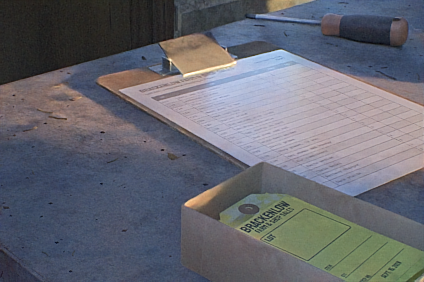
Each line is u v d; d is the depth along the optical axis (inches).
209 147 26.44
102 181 24.39
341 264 18.34
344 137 27.37
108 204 23.15
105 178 24.57
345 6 42.42
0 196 23.41
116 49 108.07
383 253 18.80
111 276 19.96
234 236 18.78
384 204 23.56
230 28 38.54
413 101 30.49
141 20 109.48
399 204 23.58
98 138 27.12
